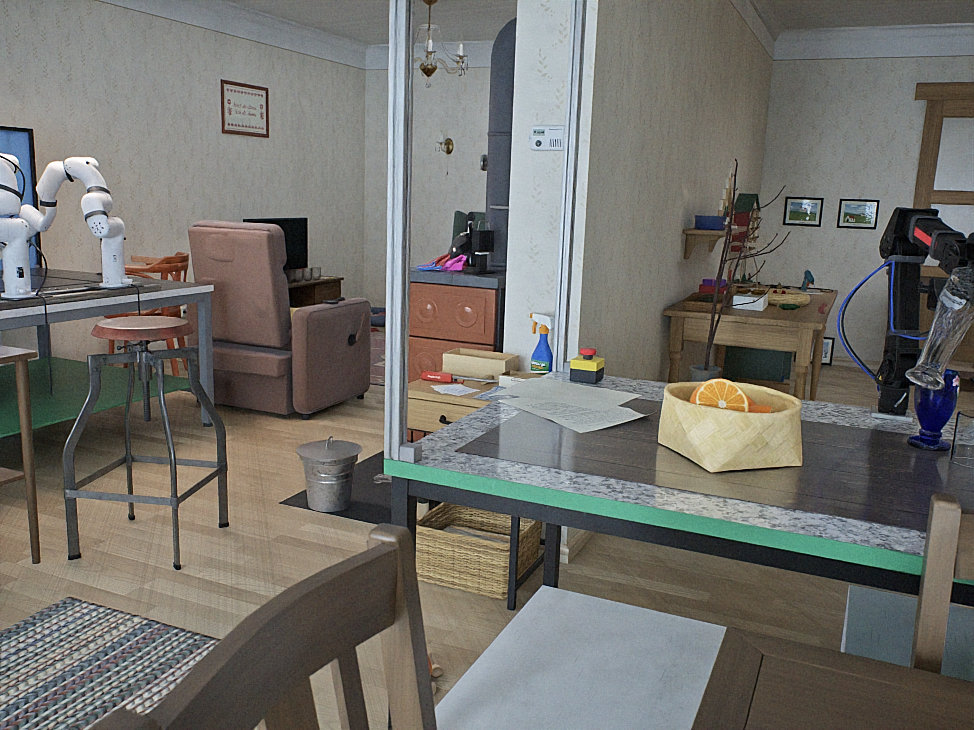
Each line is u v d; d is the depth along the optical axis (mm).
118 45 5533
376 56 8086
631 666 1962
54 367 4725
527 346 2968
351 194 8181
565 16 2722
